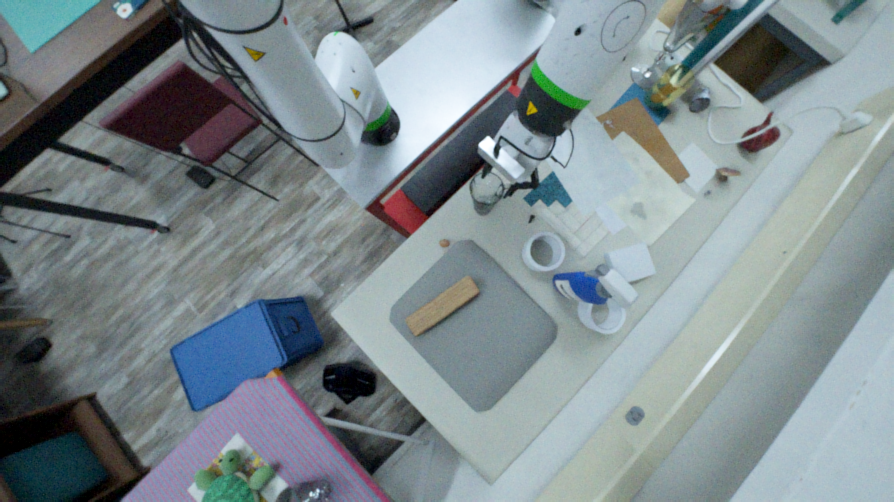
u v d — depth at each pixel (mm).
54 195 1558
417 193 1293
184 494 528
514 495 461
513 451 536
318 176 1570
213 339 1126
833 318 284
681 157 629
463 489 594
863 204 355
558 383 555
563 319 575
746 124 644
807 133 596
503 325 560
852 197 364
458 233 602
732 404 303
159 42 948
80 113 923
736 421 286
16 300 1461
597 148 628
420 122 709
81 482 1186
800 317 314
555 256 575
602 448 361
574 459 383
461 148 1327
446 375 545
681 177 617
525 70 1675
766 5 448
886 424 128
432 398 551
